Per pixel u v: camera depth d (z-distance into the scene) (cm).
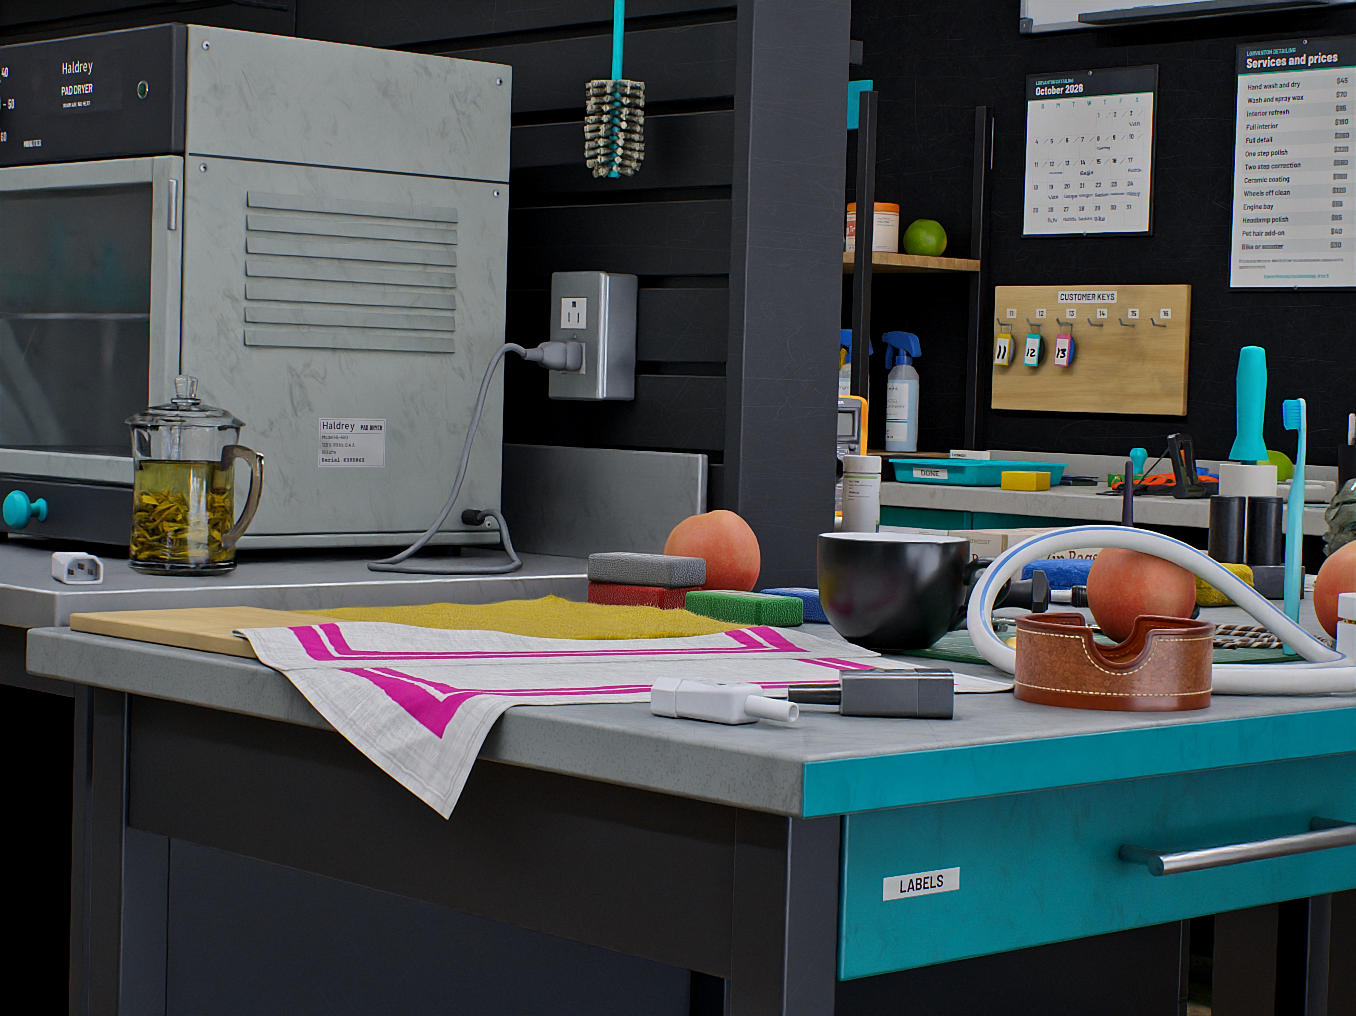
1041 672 160.8
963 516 472.7
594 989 234.3
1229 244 501.7
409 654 176.2
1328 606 205.2
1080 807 156.4
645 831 149.0
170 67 223.5
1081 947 278.9
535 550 255.0
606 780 146.1
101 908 188.7
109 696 187.7
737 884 143.1
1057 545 188.7
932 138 554.8
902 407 542.1
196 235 225.8
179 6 303.0
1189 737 156.0
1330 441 487.1
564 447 252.0
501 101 246.6
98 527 232.2
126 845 187.1
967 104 547.9
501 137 246.9
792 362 241.1
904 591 185.6
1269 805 168.9
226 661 172.3
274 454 232.1
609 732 145.8
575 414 253.1
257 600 208.4
